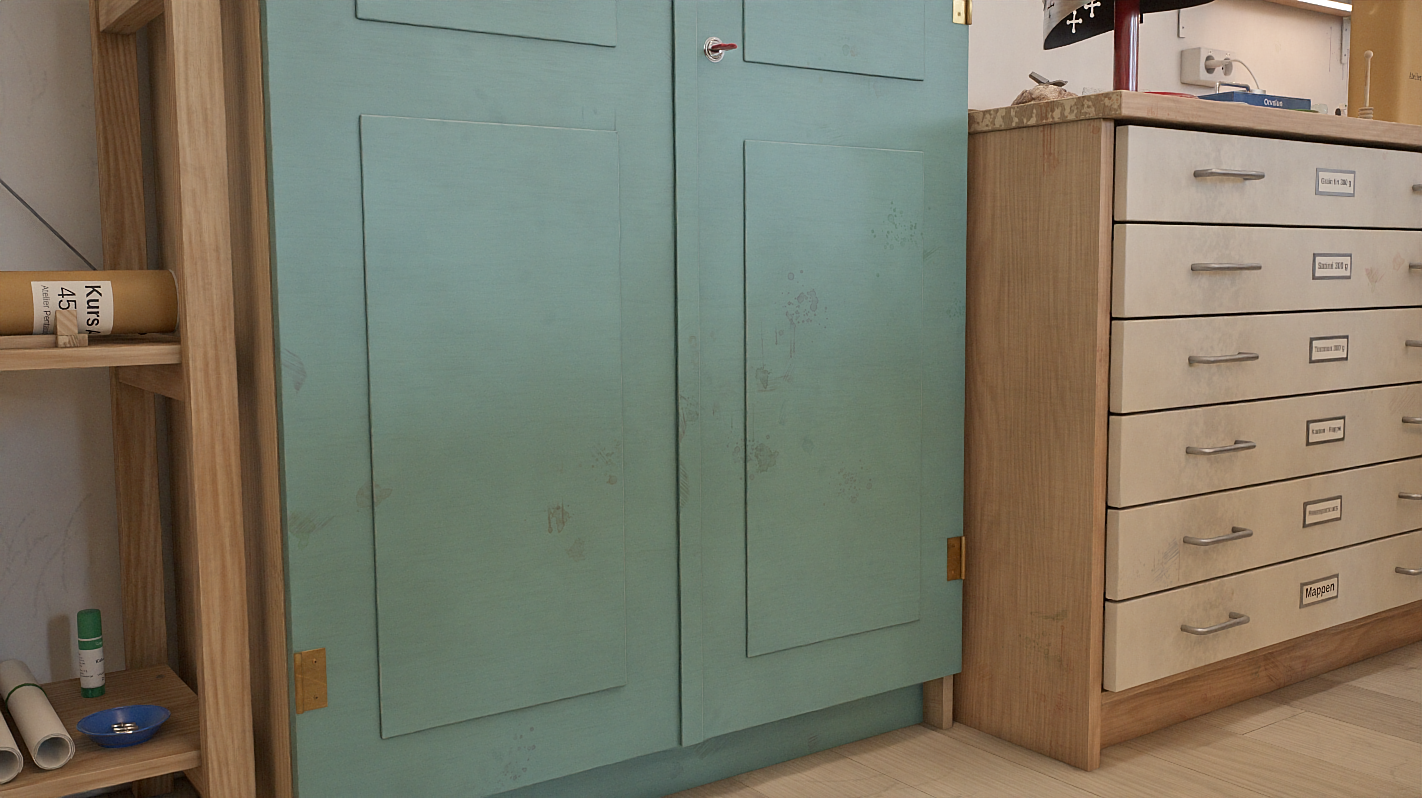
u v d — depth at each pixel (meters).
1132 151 1.587
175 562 1.628
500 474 1.362
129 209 1.540
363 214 1.257
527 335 1.368
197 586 1.269
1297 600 1.884
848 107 1.606
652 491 1.480
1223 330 1.726
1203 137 1.668
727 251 1.516
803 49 1.553
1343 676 2.043
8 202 1.515
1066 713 1.685
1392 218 1.957
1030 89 2.304
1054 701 1.700
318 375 1.246
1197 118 1.638
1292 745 1.750
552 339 1.386
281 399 1.229
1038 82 2.300
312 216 1.231
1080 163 1.610
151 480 1.577
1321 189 1.835
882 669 1.714
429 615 1.328
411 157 1.279
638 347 1.454
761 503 1.569
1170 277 1.650
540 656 1.407
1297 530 1.870
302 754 1.266
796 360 1.583
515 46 1.339
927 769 1.676
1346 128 1.841
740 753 1.661
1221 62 2.730
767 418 1.564
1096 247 1.599
